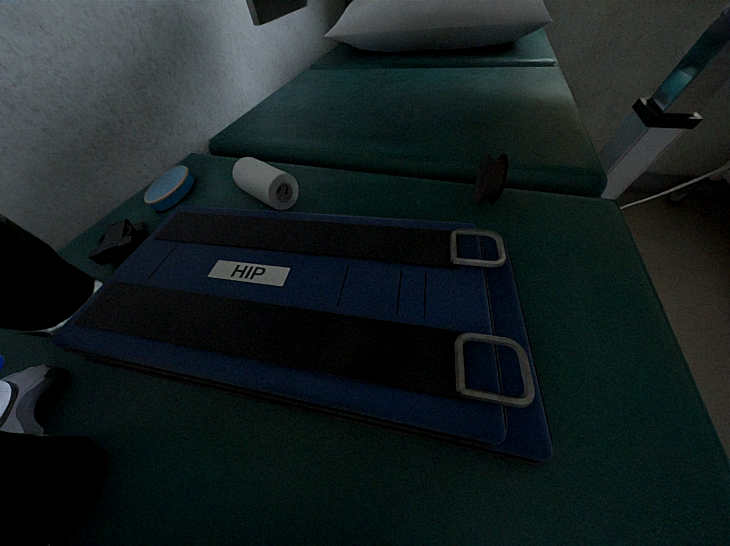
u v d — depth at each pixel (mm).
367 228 202
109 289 189
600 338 166
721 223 961
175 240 218
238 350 149
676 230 962
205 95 497
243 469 140
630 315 173
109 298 184
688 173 1008
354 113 432
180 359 151
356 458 138
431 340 141
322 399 131
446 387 126
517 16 508
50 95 309
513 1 504
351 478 133
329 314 158
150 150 426
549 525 116
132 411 166
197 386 163
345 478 134
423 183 290
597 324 172
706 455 127
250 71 587
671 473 124
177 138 464
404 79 514
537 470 128
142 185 426
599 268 199
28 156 303
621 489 122
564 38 818
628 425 137
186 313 169
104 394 175
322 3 794
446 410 122
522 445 123
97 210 377
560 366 157
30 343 208
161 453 149
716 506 116
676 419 136
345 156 357
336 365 138
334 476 134
